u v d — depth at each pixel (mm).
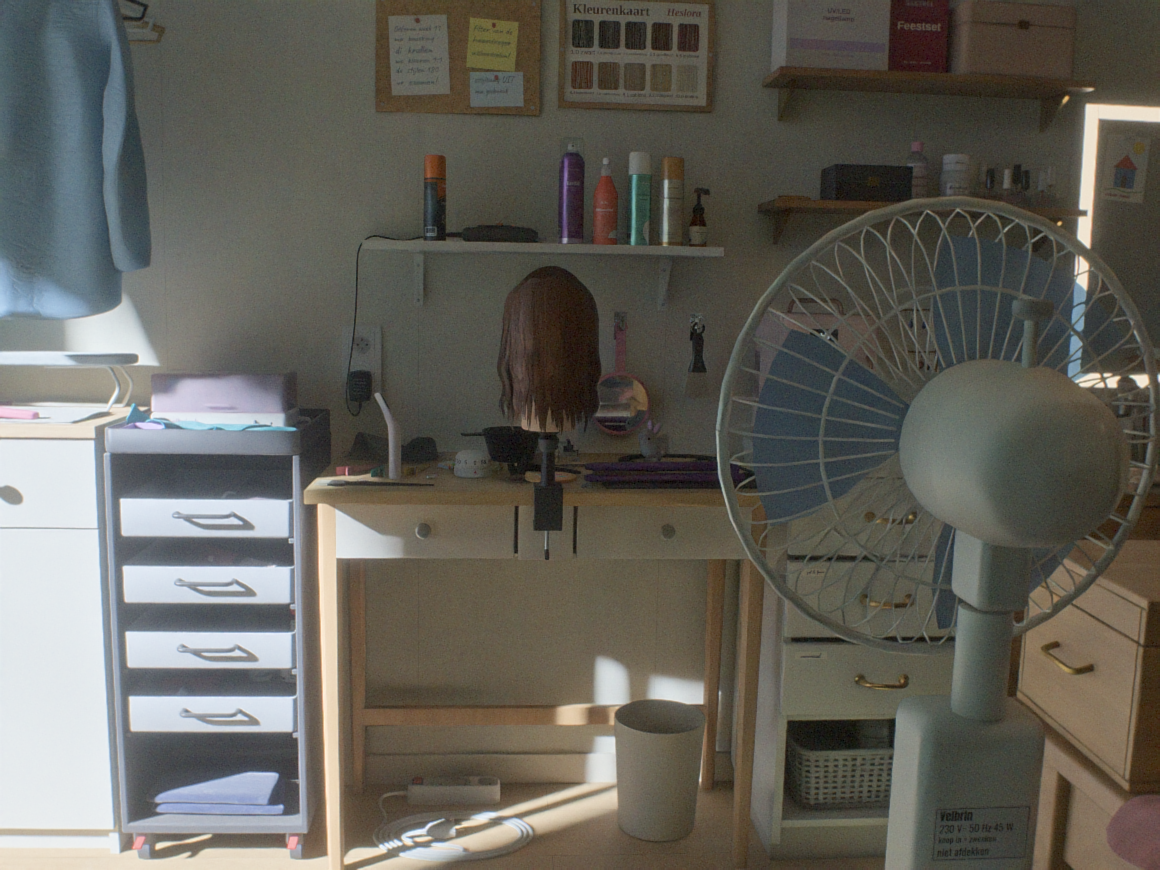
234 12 2202
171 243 2257
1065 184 2362
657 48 2267
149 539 2154
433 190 2146
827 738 2318
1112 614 837
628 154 2293
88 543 1993
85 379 2283
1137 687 799
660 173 2214
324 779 2251
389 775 2433
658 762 2165
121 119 1884
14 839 2102
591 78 2266
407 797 2350
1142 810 767
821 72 2149
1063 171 2358
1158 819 751
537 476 2004
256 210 2259
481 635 2414
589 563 2408
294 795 2167
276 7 2206
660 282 2320
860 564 2014
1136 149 2322
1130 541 982
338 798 2027
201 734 2375
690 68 2271
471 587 2398
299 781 2230
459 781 2387
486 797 2348
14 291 1930
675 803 2188
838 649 2034
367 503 1875
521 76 2244
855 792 2140
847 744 2395
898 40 2203
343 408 2326
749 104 2295
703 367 2324
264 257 2273
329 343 2306
